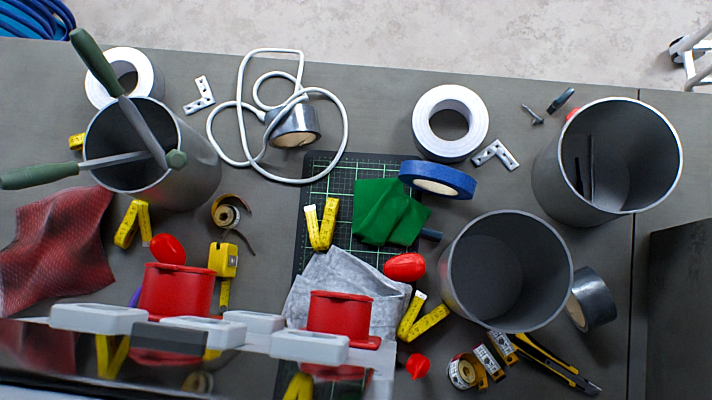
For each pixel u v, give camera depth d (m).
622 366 0.866
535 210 0.920
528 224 0.705
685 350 0.749
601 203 0.911
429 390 0.883
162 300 0.524
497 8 2.010
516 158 0.938
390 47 2.016
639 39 1.947
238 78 0.990
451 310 0.902
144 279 0.542
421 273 0.877
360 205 0.931
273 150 0.975
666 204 0.905
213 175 0.937
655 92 0.939
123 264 0.960
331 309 0.514
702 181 0.907
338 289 0.896
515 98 0.956
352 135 0.968
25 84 1.037
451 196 0.904
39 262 0.937
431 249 0.922
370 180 0.940
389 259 0.893
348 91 0.983
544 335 0.884
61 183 0.996
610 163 0.922
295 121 0.883
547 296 0.722
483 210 0.927
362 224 0.913
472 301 0.900
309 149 0.970
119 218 0.975
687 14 1.949
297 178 0.962
